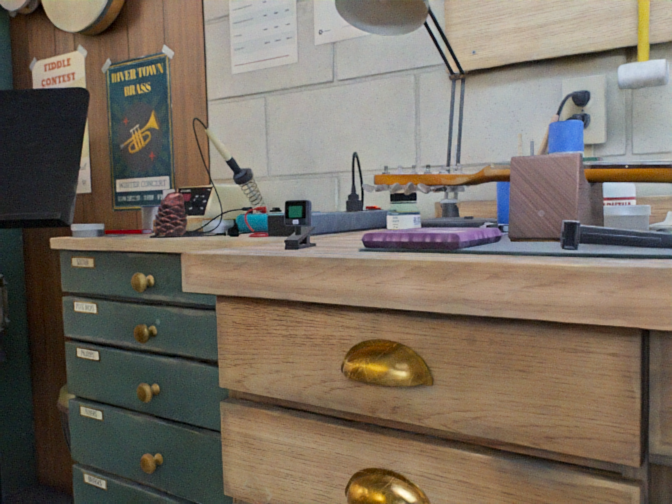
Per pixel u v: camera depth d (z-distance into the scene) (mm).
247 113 1597
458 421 597
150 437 1145
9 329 2169
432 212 1330
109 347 1217
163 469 1131
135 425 1167
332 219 1101
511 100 1221
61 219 1318
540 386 551
